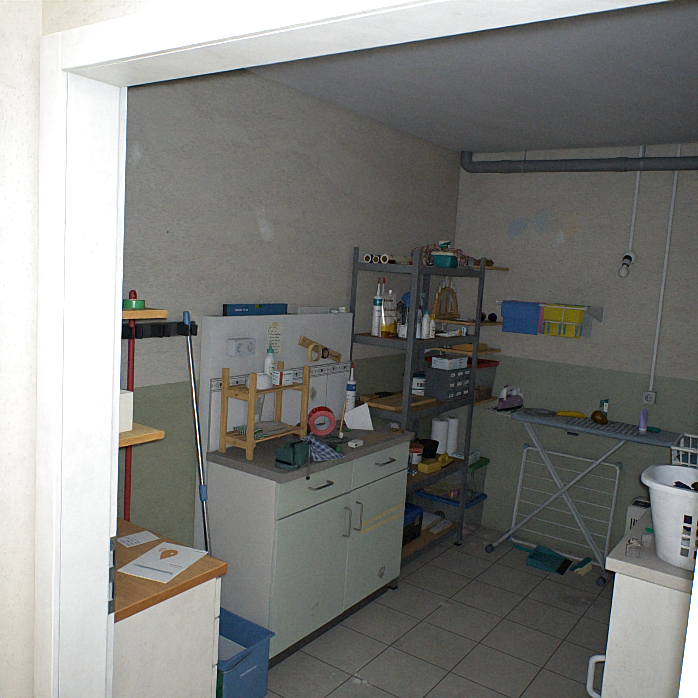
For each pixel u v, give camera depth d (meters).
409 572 3.861
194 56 1.065
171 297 2.704
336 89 3.116
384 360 4.089
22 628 1.358
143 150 2.514
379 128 3.751
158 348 2.682
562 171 4.119
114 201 1.315
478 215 4.538
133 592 1.679
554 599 3.644
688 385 3.867
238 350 2.921
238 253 2.979
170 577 1.762
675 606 1.882
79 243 1.265
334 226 3.523
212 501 2.876
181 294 2.744
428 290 4.331
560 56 2.464
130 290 2.541
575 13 0.800
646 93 2.865
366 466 3.169
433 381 3.986
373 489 3.246
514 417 4.063
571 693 2.820
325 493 2.921
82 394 1.309
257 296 3.111
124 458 2.611
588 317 4.104
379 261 3.646
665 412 3.945
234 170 2.900
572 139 3.879
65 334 1.264
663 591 1.897
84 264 1.279
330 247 3.517
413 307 3.464
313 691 2.725
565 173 4.192
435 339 3.716
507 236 4.430
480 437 4.625
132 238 2.521
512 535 4.380
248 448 2.790
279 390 2.890
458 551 4.198
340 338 3.579
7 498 1.299
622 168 3.900
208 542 2.734
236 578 2.821
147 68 1.150
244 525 2.775
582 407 4.218
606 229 4.073
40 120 1.238
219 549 2.869
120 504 2.622
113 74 1.202
